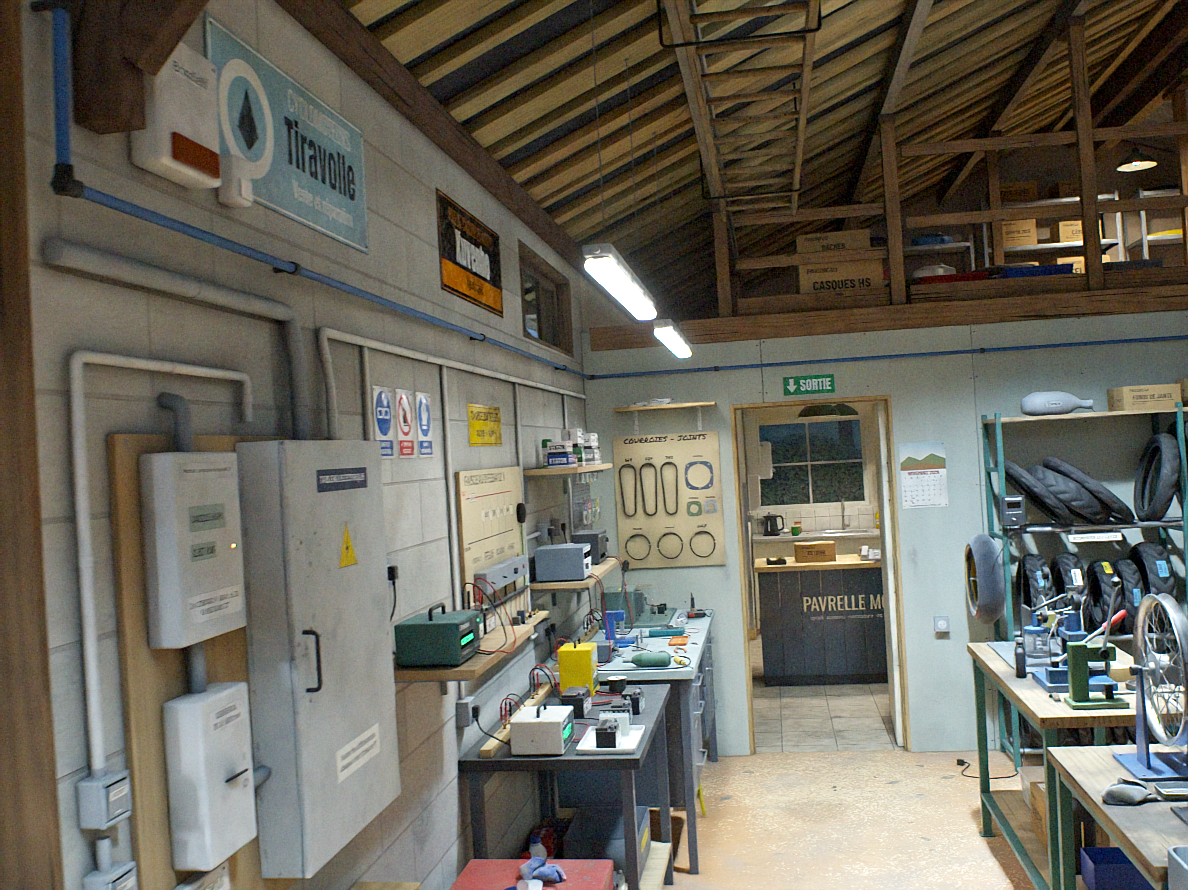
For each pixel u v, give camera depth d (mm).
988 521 6234
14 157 1630
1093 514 5715
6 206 1632
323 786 2296
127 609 1821
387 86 3219
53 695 1643
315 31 2774
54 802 1627
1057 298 6210
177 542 1869
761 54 4933
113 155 1886
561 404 5910
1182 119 8524
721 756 6508
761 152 4828
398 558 3216
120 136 1910
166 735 1898
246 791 2027
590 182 5420
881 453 6490
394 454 3236
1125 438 6175
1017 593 6154
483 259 4405
